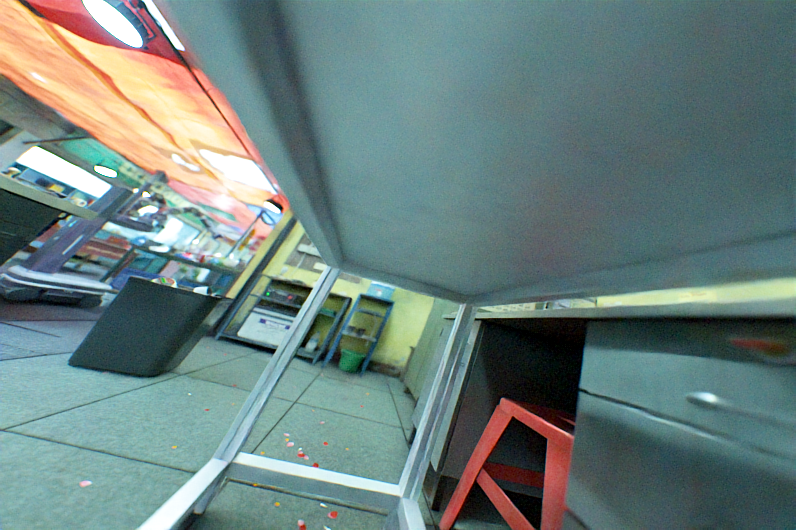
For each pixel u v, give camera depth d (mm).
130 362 962
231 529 465
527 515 741
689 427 273
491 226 278
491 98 137
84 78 2302
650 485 269
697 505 233
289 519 518
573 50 108
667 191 169
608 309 386
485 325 842
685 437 260
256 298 2286
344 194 294
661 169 153
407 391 1788
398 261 530
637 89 116
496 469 644
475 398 761
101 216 1800
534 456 731
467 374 783
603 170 165
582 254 287
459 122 158
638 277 262
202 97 2194
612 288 290
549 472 458
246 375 1297
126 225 1913
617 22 96
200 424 766
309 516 538
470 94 138
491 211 248
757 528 199
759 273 185
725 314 257
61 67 2246
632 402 320
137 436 643
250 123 167
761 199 156
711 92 110
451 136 170
